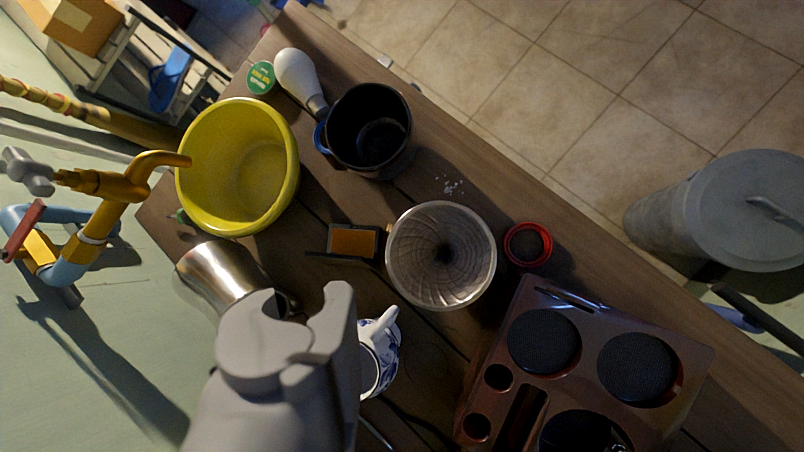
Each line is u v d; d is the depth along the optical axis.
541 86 1.171
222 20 1.553
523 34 1.196
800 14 0.992
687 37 1.064
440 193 0.402
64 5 0.640
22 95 0.538
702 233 0.706
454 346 0.389
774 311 0.711
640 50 1.096
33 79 0.669
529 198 0.375
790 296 0.706
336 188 0.438
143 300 0.409
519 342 0.304
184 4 1.614
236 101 0.394
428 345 0.396
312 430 0.125
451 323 0.390
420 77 1.288
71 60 0.759
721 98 1.031
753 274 0.835
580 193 1.120
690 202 0.716
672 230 0.801
